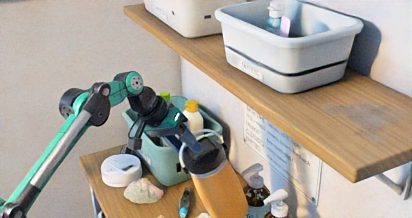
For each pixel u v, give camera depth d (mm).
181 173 1216
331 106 659
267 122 1067
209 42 919
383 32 701
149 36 1386
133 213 1130
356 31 681
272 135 1060
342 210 895
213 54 858
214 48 887
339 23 737
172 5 947
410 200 731
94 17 1286
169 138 858
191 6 899
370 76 747
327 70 703
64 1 1231
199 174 861
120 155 1298
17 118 1300
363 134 588
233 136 1252
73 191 1481
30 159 1368
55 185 1442
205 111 1384
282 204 907
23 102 1290
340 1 768
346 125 610
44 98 1313
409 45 664
